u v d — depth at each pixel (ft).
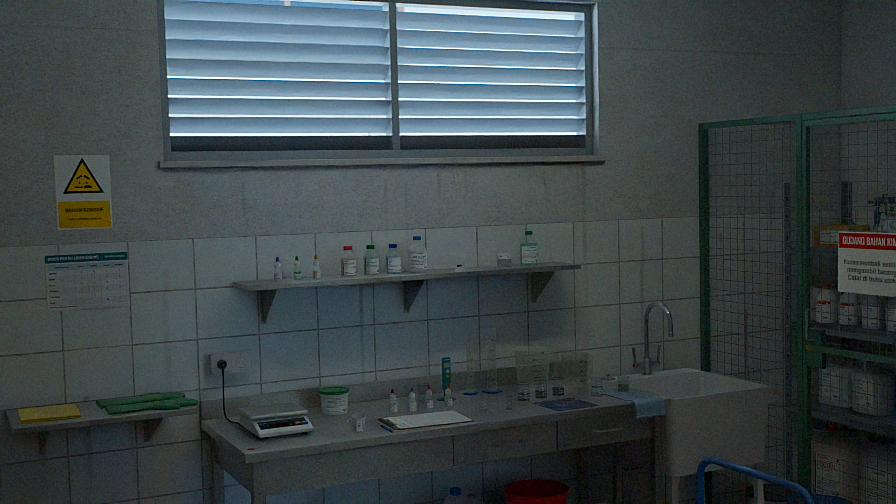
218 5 14.407
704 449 15.565
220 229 14.346
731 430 15.744
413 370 15.654
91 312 13.696
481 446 13.865
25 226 13.314
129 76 13.753
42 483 13.549
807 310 15.411
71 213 13.528
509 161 16.068
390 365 15.495
